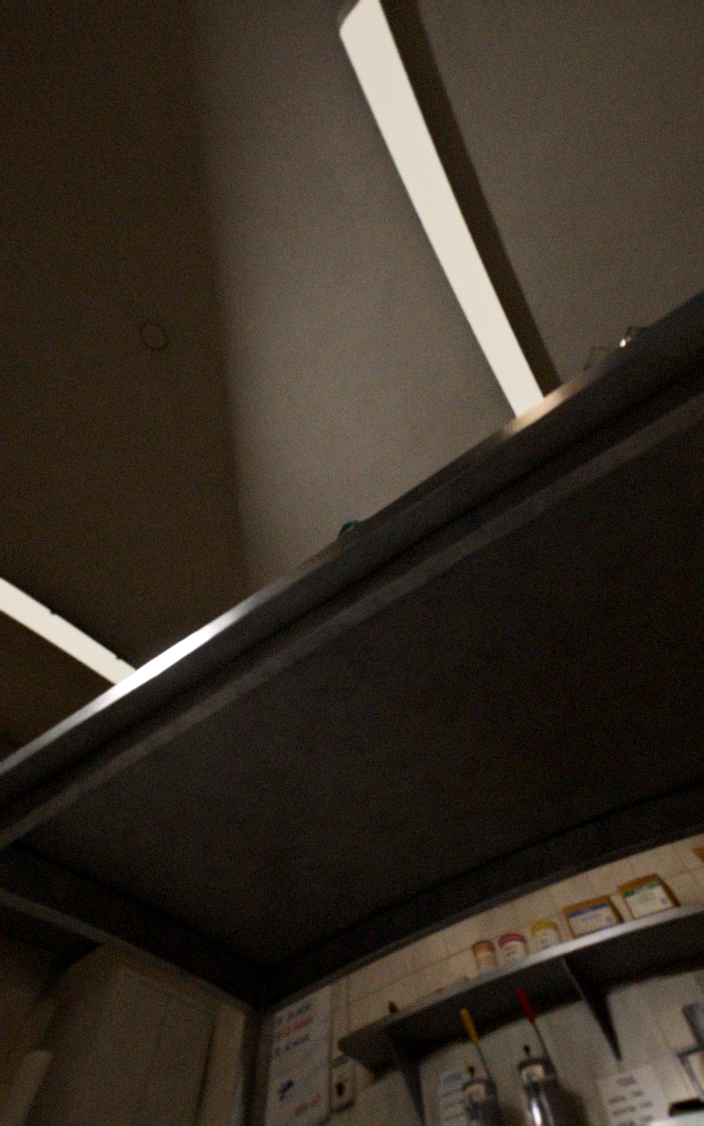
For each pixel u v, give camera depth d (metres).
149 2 1.697
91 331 2.091
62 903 0.719
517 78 1.808
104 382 2.186
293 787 0.699
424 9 1.726
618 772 0.715
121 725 0.618
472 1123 1.852
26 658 2.902
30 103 1.790
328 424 2.316
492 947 2.222
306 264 2.004
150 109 1.795
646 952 1.986
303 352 2.157
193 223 1.932
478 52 1.774
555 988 2.103
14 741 3.210
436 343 2.170
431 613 0.561
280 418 2.291
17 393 2.199
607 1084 1.937
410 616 0.562
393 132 1.775
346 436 2.350
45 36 1.727
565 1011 2.102
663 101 1.872
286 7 1.707
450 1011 2.163
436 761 0.690
